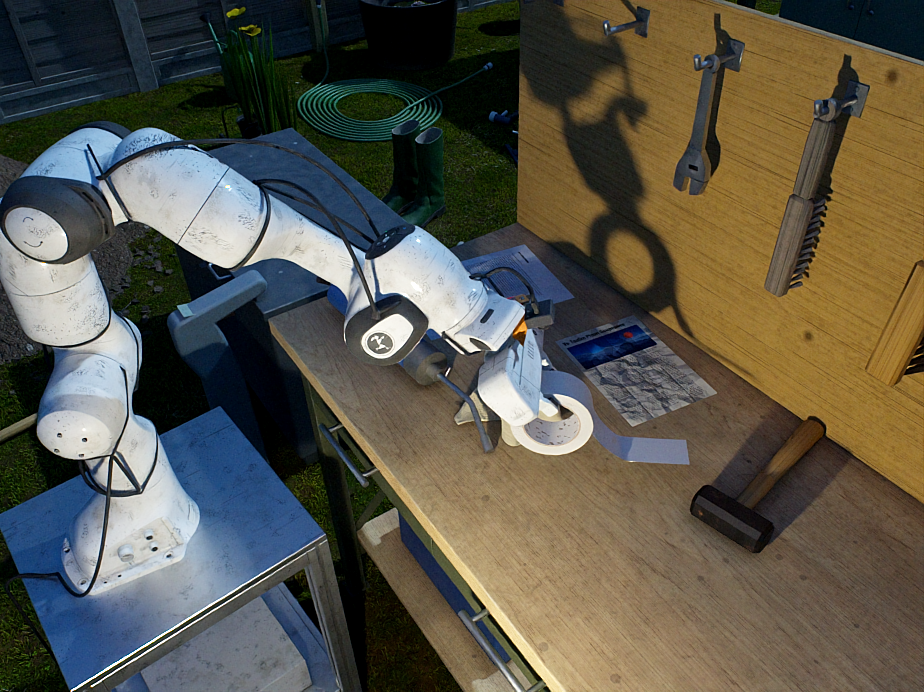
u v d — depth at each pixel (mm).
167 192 872
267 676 1581
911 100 907
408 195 3438
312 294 1986
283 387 2104
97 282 1041
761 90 1072
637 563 1048
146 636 1197
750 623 976
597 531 1089
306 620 1799
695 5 1110
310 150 2612
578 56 1354
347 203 2333
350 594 1999
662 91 1223
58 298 991
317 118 4220
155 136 879
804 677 922
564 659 948
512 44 5035
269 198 939
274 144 946
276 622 1673
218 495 1405
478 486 1157
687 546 1066
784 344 1210
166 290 3061
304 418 2202
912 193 949
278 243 981
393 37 4607
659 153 1279
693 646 955
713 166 1194
